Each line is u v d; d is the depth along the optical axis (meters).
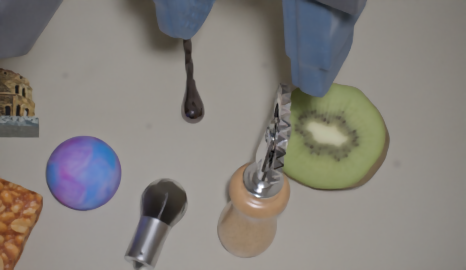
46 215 0.587
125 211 0.592
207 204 0.599
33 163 0.598
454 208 0.612
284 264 0.589
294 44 0.378
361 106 0.581
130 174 0.601
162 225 0.573
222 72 0.632
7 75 0.609
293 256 0.591
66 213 0.588
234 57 0.637
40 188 0.593
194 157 0.609
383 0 0.662
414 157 0.622
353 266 0.593
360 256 0.595
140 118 0.615
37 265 0.575
